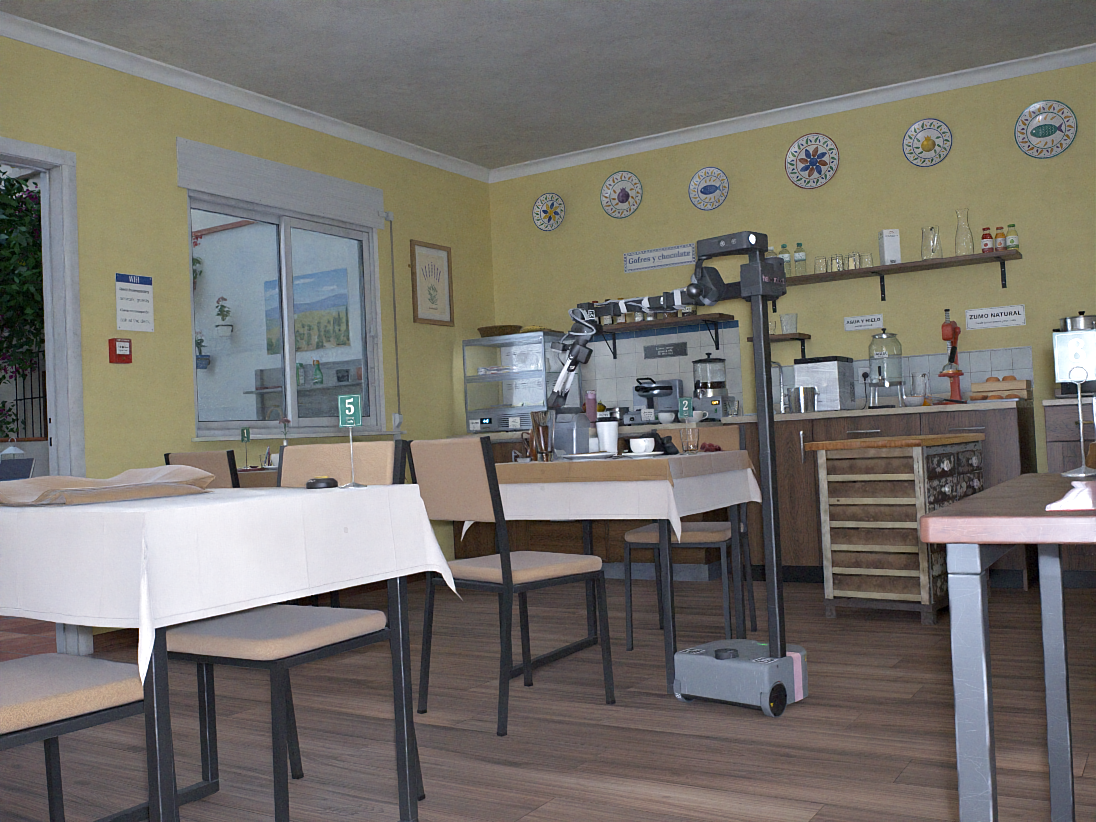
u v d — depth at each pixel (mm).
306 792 2550
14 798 2585
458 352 6903
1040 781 2356
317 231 5904
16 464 6601
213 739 2575
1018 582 5005
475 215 7155
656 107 6018
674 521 3260
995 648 3742
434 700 3417
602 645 3268
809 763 2583
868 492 4443
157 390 4887
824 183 6018
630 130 6455
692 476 3477
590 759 2710
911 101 5796
